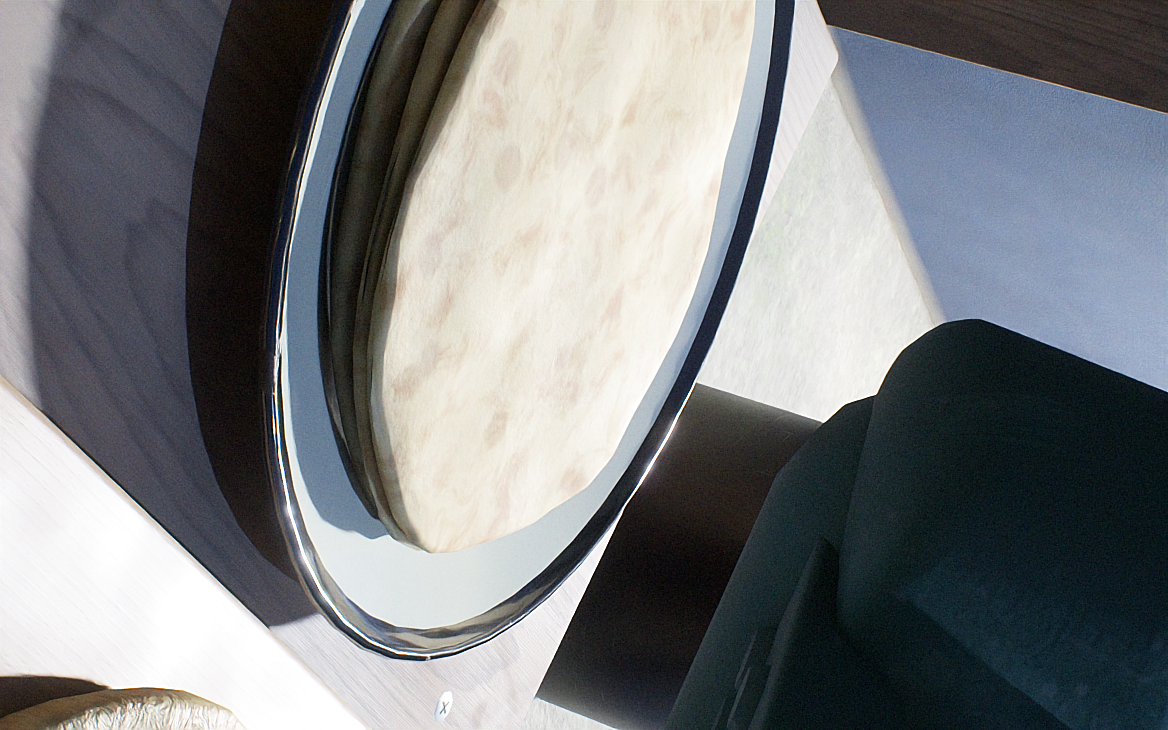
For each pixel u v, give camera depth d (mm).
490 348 696
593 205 720
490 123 665
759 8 801
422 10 652
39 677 591
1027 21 836
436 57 652
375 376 658
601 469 797
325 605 677
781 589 120
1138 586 112
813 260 1147
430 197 655
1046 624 112
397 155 653
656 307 772
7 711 585
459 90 650
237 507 672
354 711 749
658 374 812
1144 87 841
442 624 737
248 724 669
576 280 724
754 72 809
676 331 786
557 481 754
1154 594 112
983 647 112
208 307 639
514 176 679
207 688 649
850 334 1204
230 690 658
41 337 590
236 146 631
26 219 575
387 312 650
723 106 769
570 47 690
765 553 121
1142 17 806
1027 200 1357
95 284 601
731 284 826
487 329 691
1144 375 1480
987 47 861
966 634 112
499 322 695
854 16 881
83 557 593
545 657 839
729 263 825
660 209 754
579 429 752
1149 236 1329
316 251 648
